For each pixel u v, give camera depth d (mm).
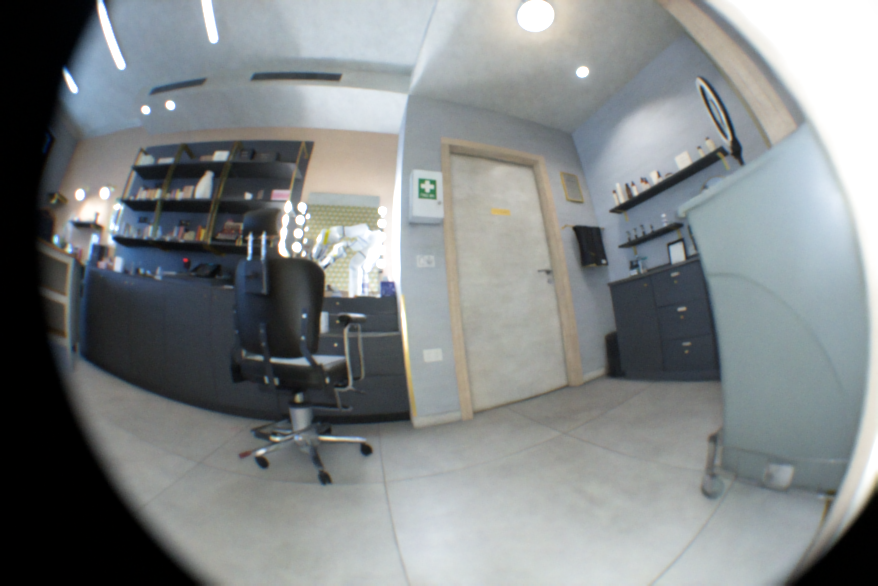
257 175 1741
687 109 1630
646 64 1910
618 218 2368
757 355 335
